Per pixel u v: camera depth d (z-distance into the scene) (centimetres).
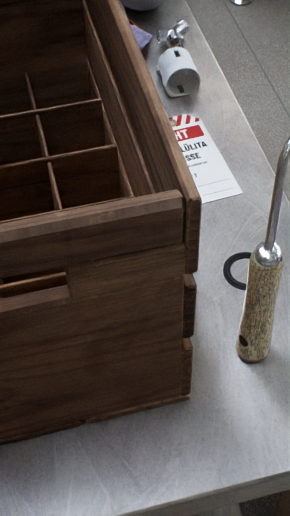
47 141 83.8
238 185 88.4
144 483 66.1
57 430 68.9
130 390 66.8
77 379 63.2
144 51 104.8
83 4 81.3
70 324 57.1
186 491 65.6
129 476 66.5
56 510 64.7
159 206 50.1
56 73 86.6
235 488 66.0
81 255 51.5
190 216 51.3
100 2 69.0
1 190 77.4
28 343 57.6
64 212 49.5
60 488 65.9
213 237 83.6
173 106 97.5
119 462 67.3
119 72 66.6
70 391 64.4
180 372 66.9
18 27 81.0
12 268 50.7
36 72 85.8
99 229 50.0
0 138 81.8
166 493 65.5
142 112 59.7
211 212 85.9
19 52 83.3
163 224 51.2
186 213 51.4
